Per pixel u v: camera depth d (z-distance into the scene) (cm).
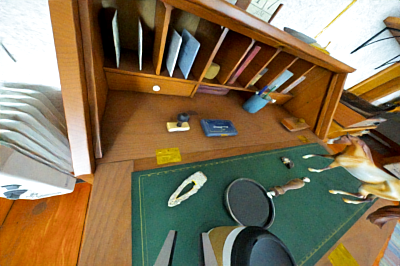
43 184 42.9
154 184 21.5
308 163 39.5
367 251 25.4
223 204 22.8
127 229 16.8
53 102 53.6
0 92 39.9
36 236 55.4
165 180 22.5
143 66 34.8
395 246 110.5
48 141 45.7
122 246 15.6
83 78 17.1
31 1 29.0
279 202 26.7
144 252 15.8
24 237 54.3
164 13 24.0
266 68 44.9
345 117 67.6
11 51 35.8
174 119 34.3
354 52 71.1
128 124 28.4
